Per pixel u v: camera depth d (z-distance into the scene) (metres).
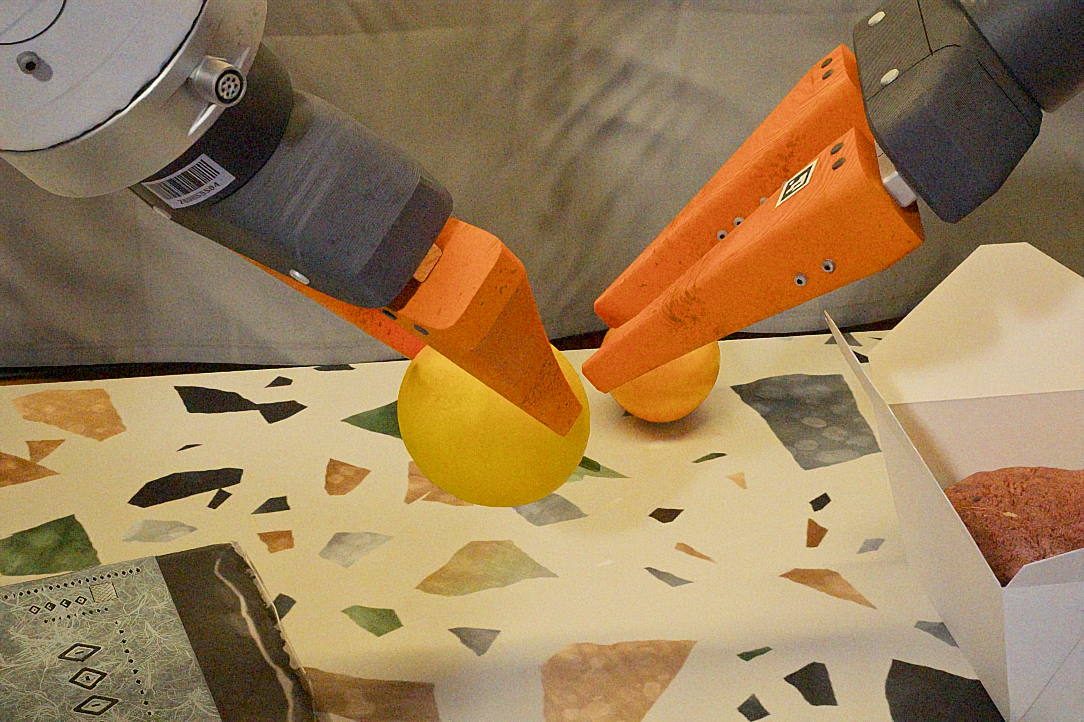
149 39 0.406
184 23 0.412
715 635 0.655
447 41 0.800
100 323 0.844
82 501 0.740
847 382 0.835
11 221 0.819
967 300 0.689
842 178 0.485
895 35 0.529
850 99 0.559
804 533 0.717
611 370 0.551
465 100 0.813
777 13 0.816
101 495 0.744
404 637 0.654
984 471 0.680
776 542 0.711
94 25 0.396
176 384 0.834
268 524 0.723
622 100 0.837
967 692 0.624
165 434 0.791
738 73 0.830
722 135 0.844
